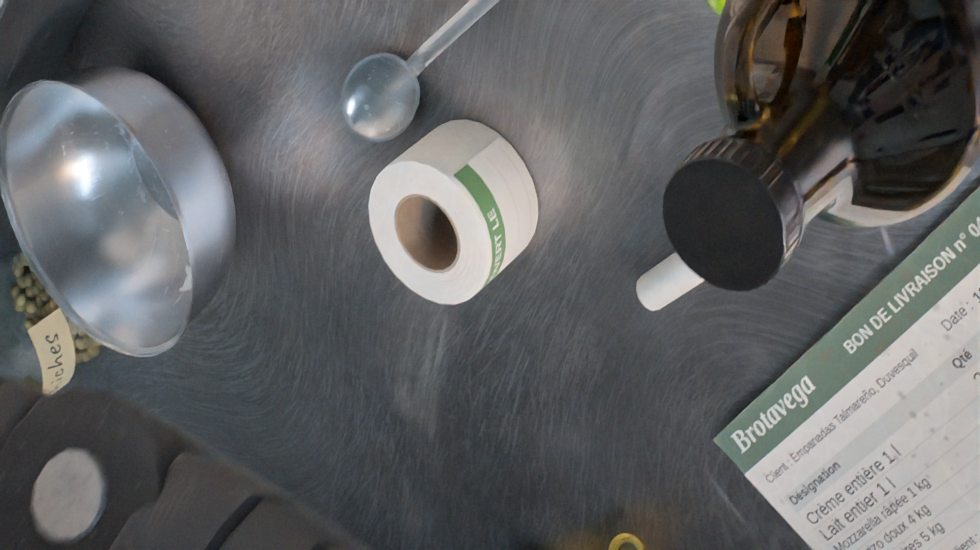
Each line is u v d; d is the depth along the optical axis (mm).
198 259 853
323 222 881
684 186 445
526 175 776
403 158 766
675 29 701
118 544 165
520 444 848
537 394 828
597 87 738
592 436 814
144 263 961
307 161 872
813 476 732
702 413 765
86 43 955
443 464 891
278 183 893
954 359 665
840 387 706
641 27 712
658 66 713
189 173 852
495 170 764
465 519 896
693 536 796
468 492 887
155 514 165
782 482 744
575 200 768
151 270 958
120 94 859
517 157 778
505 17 756
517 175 772
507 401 843
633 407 791
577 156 758
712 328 744
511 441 851
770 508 760
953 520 692
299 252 902
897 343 680
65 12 914
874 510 717
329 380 925
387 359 888
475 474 878
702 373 757
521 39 755
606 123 741
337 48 829
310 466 965
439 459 891
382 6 801
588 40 732
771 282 715
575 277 785
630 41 718
